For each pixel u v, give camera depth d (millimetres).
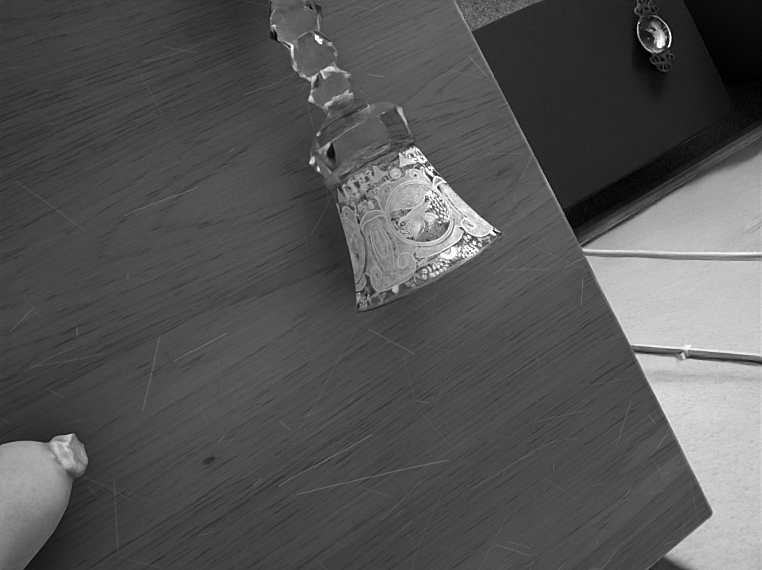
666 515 224
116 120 183
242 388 187
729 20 1105
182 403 182
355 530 193
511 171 217
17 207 174
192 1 192
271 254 193
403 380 201
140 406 179
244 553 184
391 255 157
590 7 1002
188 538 180
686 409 354
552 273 219
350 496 194
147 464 179
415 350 203
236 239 190
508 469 209
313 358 194
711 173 1083
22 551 145
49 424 173
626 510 220
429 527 200
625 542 219
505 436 209
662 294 578
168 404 181
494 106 217
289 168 196
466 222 160
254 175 193
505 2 1199
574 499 215
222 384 186
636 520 221
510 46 957
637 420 224
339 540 192
